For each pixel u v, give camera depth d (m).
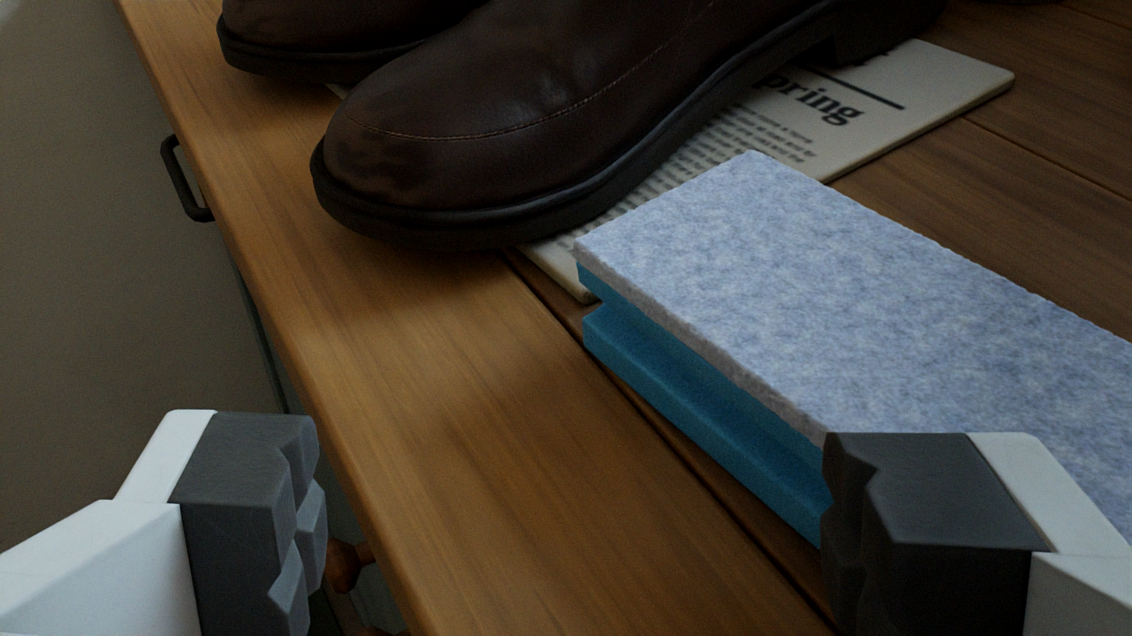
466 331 0.342
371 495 0.297
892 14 0.394
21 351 1.055
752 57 0.384
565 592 0.258
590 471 0.285
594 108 0.354
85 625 0.078
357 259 0.388
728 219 0.290
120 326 1.077
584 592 0.256
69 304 1.044
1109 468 0.203
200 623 0.088
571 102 0.352
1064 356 0.227
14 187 0.962
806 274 0.265
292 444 0.092
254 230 0.419
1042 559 0.067
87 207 0.995
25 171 0.957
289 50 0.477
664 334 0.273
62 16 0.894
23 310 1.032
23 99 0.921
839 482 0.082
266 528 0.083
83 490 1.176
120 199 1.001
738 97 0.406
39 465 1.138
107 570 0.079
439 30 0.474
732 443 0.265
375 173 0.356
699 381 0.282
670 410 0.287
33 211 0.980
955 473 0.076
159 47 0.592
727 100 0.386
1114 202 0.321
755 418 0.250
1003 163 0.347
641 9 0.356
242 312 1.116
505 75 0.359
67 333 1.061
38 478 1.147
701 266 0.277
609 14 0.357
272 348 1.004
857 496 0.080
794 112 0.390
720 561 0.255
